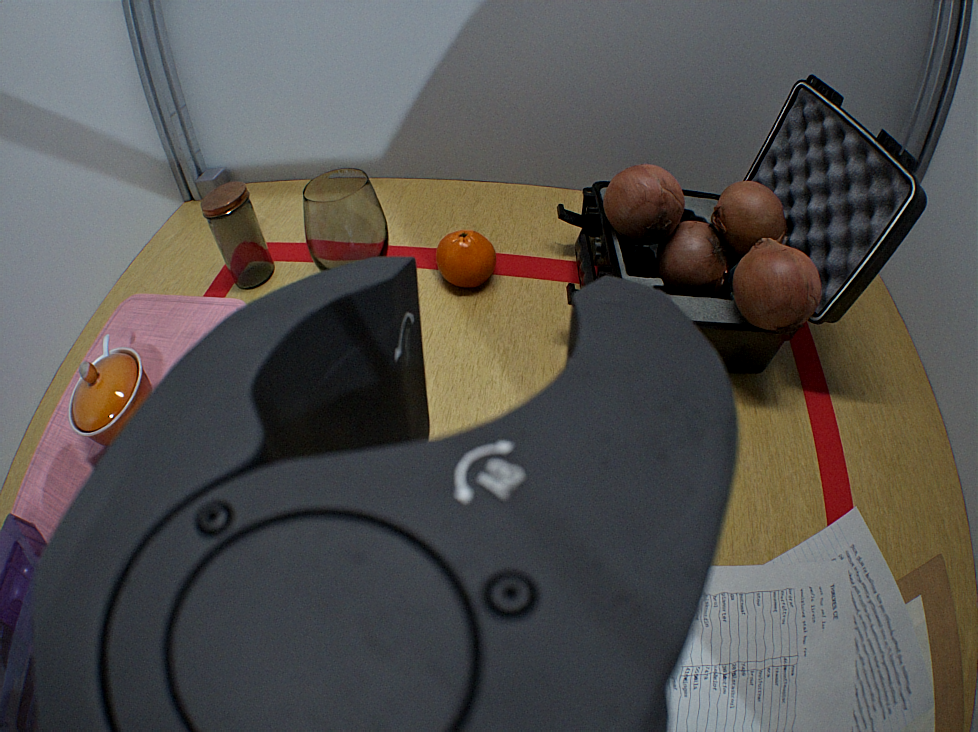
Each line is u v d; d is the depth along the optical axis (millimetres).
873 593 251
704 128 466
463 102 496
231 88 486
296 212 555
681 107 452
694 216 441
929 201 366
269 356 62
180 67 450
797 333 425
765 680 229
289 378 69
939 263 362
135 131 454
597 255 427
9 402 319
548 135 517
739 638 253
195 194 593
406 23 418
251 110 517
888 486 314
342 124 533
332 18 412
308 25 418
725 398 56
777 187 391
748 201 346
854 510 294
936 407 362
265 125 537
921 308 404
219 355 62
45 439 339
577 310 79
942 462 320
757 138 455
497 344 415
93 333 437
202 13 386
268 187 604
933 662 198
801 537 297
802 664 231
